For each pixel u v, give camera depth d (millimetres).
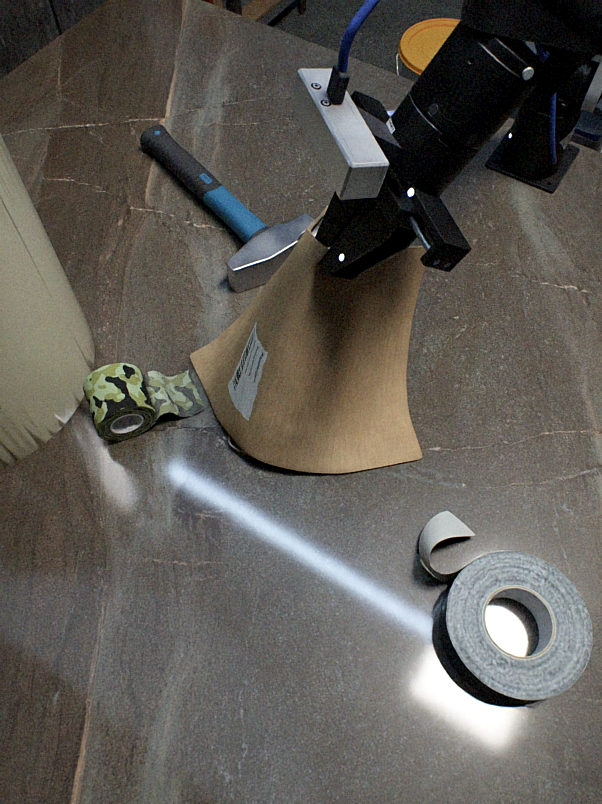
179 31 951
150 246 750
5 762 498
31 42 911
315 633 544
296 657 535
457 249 402
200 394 655
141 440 630
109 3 985
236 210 735
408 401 652
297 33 2384
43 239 546
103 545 580
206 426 638
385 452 620
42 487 607
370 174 368
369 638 542
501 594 548
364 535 585
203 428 637
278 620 549
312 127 393
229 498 602
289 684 525
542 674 498
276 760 499
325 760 499
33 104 872
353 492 605
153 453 624
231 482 609
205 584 563
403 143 404
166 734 507
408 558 575
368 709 516
